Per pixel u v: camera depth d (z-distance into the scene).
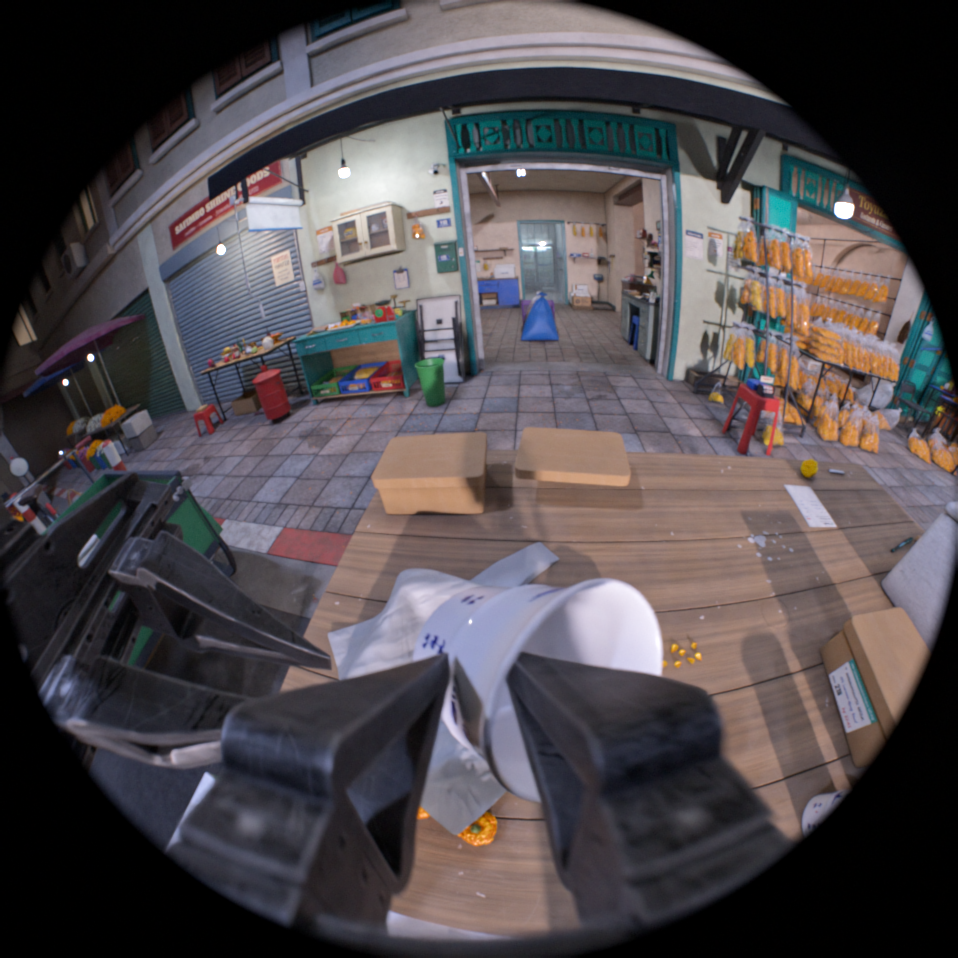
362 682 0.060
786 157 1.243
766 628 0.338
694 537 0.511
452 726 0.097
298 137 1.108
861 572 0.336
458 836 0.207
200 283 3.038
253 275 3.027
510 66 1.390
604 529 0.558
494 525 0.595
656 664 0.108
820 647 0.275
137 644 0.608
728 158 1.411
